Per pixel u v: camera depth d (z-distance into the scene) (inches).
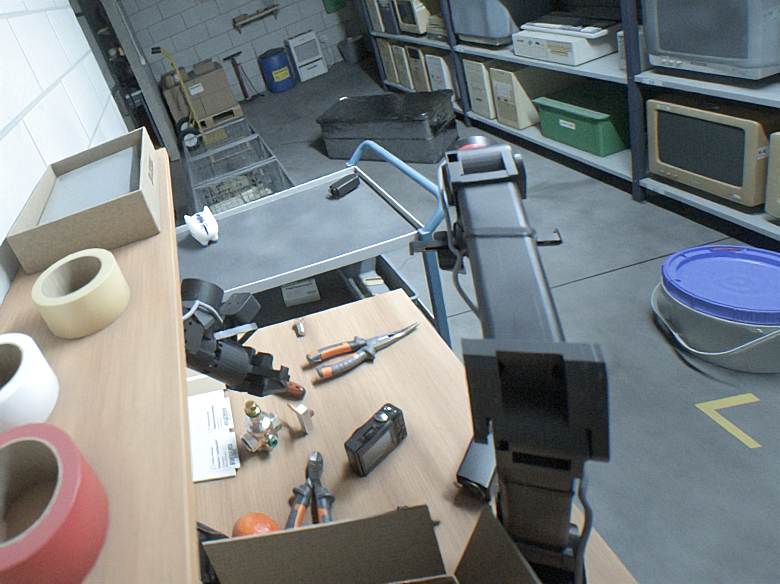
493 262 14.06
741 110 48.86
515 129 91.73
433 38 112.21
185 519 9.88
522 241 13.94
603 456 10.97
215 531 22.25
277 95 203.89
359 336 34.29
